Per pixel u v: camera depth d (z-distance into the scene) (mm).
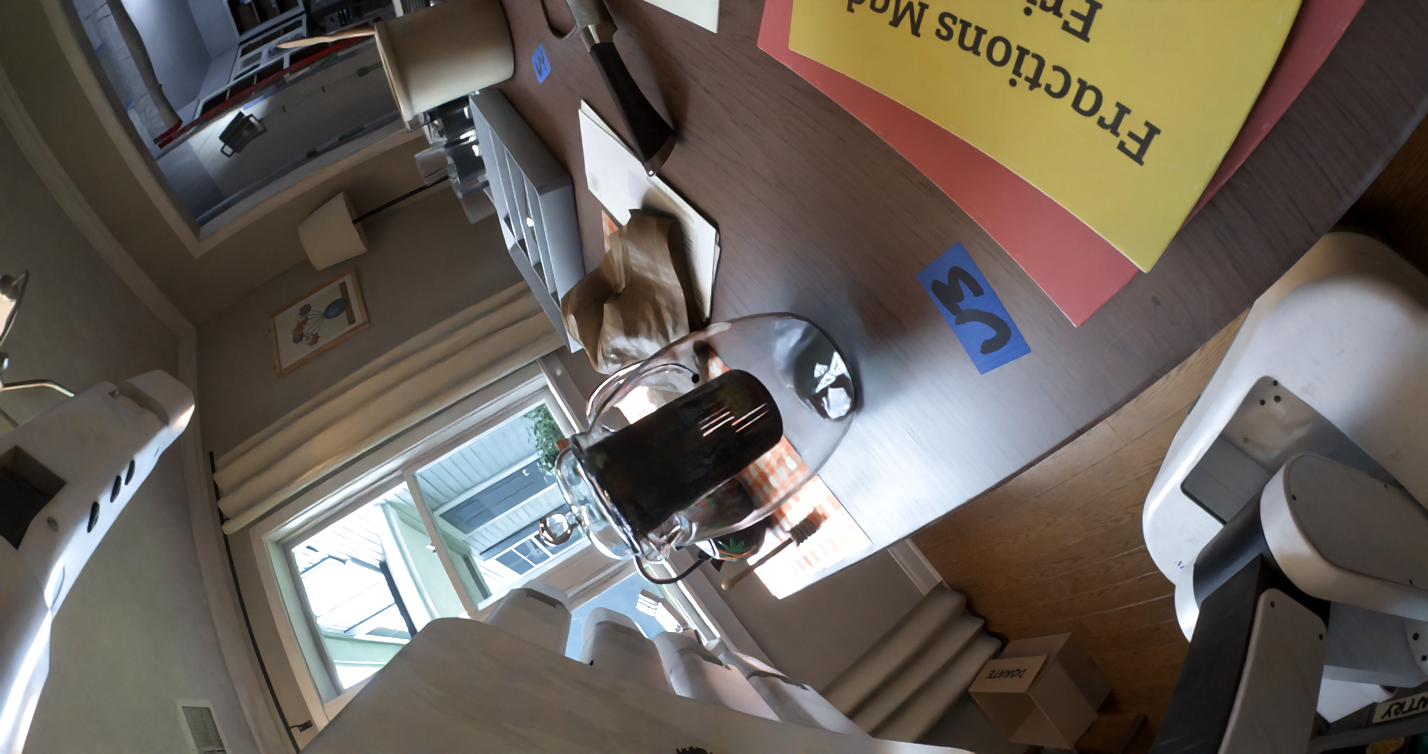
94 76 729
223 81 2581
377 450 1709
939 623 1523
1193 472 481
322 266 1958
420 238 2267
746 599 1641
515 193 742
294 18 3393
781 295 360
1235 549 296
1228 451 488
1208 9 67
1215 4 65
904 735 1341
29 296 658
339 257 1978
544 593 110
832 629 1612
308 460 1574
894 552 1763
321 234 1855
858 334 309
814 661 1552
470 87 581
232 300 1940
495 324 1960
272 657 1253
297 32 3053
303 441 1621
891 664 1454
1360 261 221
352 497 1678
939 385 269
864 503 401
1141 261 122
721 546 591
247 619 1221
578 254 726
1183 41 78
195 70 2441
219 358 1794
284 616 1329
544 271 815
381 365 1826
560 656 50
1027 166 141
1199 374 673
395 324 2010
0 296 293
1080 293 166
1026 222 172
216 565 1342
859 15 160
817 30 179
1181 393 719
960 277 223
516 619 78
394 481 1785
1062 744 1069
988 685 1317
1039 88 123
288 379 1807
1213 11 67
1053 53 112
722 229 381
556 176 605
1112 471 927
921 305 253
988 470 264
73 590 583
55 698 340
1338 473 237
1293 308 284
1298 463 259
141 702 642
